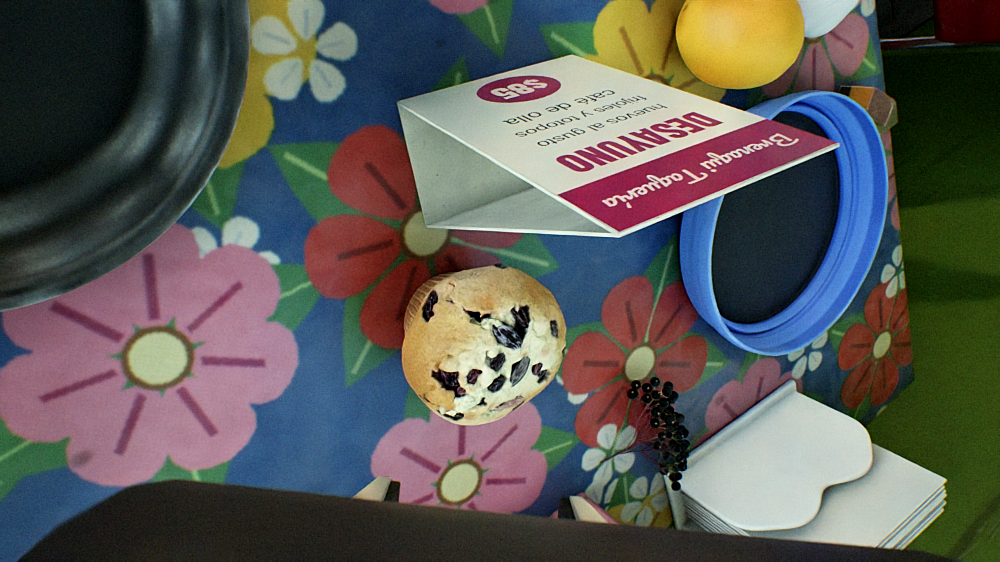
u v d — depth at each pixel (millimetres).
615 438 473
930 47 782
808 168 494
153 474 324
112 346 300
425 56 337
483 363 307
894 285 598
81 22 261
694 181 238
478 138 287
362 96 327
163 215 262
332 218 335
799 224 504
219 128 263
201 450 332
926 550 614
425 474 402
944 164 1103
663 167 249
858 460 474
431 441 398
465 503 422
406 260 360
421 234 361
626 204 228
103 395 304
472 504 425
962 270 890
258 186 314
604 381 453
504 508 439
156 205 264
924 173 1102
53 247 261
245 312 326
